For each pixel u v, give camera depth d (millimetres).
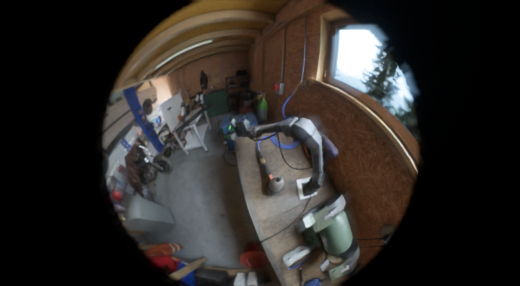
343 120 329
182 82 1492
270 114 1476
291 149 674
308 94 558
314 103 536
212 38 402
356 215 149
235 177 1397
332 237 93
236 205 1071
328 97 383
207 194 1117
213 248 427
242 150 656
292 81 673
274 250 191
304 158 617
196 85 1915
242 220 907
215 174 1396
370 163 157
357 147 254
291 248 188
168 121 891
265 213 369
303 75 500
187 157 1571
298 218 330
